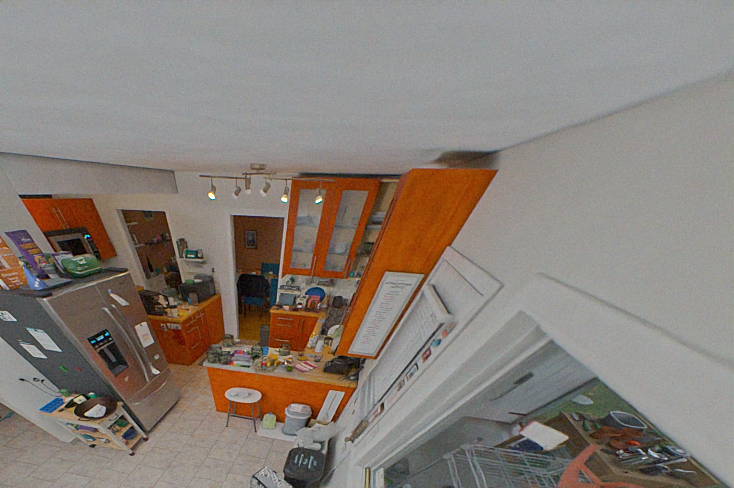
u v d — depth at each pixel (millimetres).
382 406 1324
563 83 379
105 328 1807
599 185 484
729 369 251
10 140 1076
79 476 2432
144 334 2211
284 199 1843
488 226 859
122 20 266
